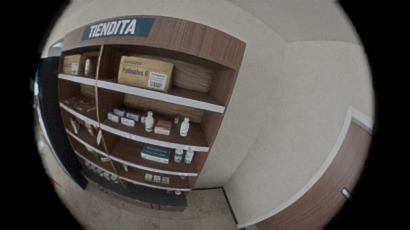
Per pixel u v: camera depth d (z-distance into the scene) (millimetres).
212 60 428
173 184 762
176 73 734
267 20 631
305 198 283
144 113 754
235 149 1185
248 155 1250
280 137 847
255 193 843
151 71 424
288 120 797
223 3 583
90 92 561
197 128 803
